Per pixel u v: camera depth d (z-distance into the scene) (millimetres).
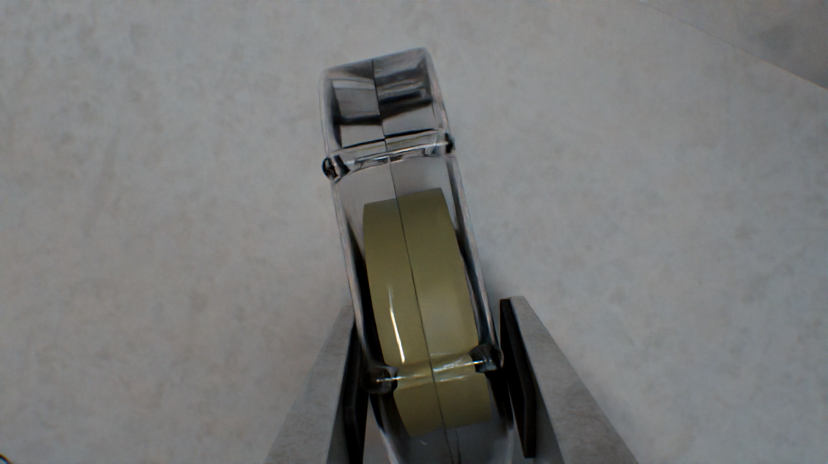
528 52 181
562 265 183
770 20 178
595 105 181
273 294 186
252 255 186
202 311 187
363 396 120
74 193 187
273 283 186
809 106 179
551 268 183
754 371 183
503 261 184
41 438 190
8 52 185
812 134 180
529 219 183
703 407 184
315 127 184
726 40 179
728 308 182
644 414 184
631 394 184
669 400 184
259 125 184
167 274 187
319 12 182
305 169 184
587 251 183
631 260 183
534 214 183
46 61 185
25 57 185
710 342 183
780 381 183
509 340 121
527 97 182
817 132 180
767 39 179
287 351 187
